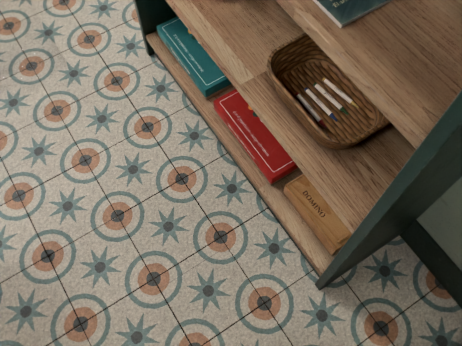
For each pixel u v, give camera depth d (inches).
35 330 42.34
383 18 22.18
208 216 47.13
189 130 51.68
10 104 53.41
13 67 55.79
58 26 58.64
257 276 44.39
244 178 49.00
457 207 36.19
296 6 22.57
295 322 42.49
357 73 20.79
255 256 45.25
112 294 43.73
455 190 35.35
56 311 43.08
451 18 22.15
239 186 48.59
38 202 47.96
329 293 43.61
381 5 22.46
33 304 43.38
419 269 44.56
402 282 44.02
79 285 44.13
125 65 55.80
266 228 46.51
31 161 50.09
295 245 45.65
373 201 30.73
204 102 49.05
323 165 31.95
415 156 19.89
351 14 22.00
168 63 51.40
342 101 34.05
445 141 17.77
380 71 20.78
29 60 56.24
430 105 19.96
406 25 21.98
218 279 44.28
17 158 50.27
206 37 37.12
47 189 48.61
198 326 42.39
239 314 42.84
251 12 38.28
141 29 52.64
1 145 51.00
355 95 34.21
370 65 20.94
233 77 35.34
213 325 42.42
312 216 41.48
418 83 20.48
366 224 27.48
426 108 19.89
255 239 46.01
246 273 44.52
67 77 55.07
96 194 48.31
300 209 42.46
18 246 45.88
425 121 19.60
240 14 38.19
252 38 37.04
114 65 55.81
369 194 30.96
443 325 42.27
